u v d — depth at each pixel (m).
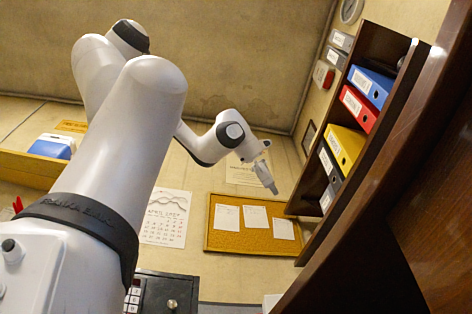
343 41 1.157
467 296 0.152
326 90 1.870
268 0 1.841
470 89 0.183
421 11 0.933
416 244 0.224
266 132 2.504
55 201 0.188
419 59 0.671
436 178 0.215
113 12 1.800
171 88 0.321
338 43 1.210
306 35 2.015
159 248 1.270
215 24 1.935
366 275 0.384
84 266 0.159
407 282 0.432
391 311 0.543
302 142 2.207
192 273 1.200
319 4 1.864
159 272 0.837
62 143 1.368
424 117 0.209
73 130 1.875
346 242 0.315
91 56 0.411
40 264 0.135
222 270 1.252
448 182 0.200
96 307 0.150
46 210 0.178
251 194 1.764
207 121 2.396
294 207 1.578
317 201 1.527
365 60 1.030
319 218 1.704
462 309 0.152
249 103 2.364
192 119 2.374
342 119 1.226
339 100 1.165
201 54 2.074
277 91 2.306
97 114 0.302
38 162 1.212
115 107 0.294
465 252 0.166
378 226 0.300
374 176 0.268
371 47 1.016
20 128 1.726
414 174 0.250
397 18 1.105
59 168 1.243
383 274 0.391
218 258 1.306
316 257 0.366
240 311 1.087
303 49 2.086
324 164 1.170
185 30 1.947
